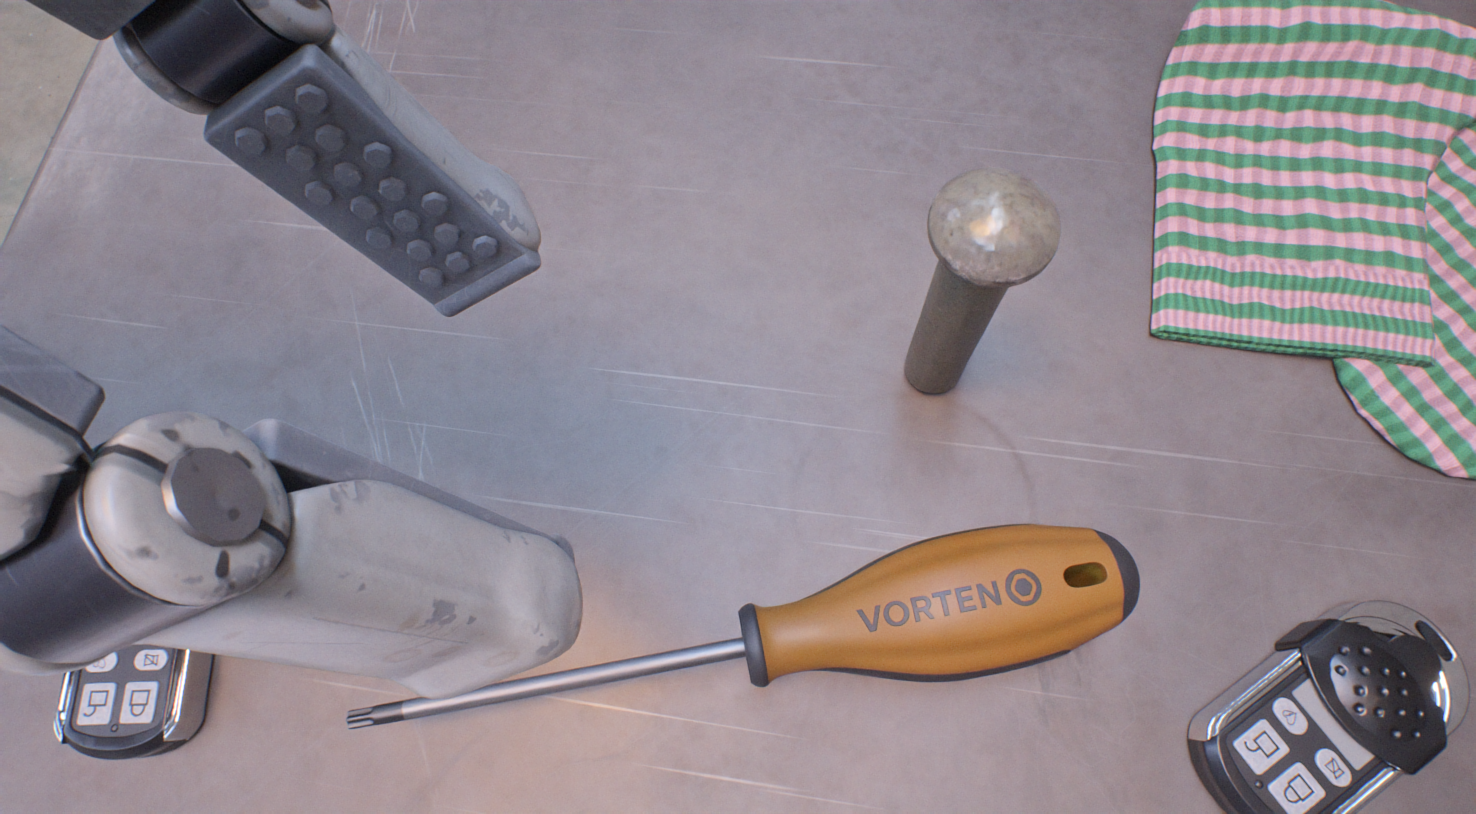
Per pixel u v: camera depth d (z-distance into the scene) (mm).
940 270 180
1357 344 227
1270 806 190
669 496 232
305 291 259
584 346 248
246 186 273
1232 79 255
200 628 55
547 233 261
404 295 256
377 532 62
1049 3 279
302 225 267
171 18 77
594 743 212
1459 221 241
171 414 50
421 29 290
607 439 238
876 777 206
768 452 234
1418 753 190
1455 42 240
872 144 265
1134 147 259
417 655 70
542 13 289
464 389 245
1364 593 214
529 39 286
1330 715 195
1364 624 201
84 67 1489
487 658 74
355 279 259
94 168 279
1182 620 214
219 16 76
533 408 242
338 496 59
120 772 216
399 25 291
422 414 244
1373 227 237
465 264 102
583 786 209
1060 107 265
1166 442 229
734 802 206
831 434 235
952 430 233
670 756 210
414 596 64
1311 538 219
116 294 262
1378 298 230
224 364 252
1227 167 250
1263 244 241
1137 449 229
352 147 87
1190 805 200
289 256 263
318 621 59
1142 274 245
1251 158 251
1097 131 262
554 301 253
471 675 77
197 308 259
